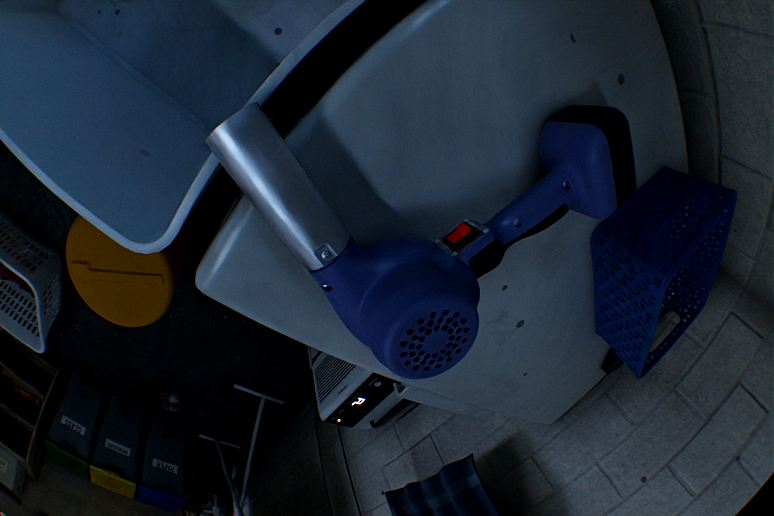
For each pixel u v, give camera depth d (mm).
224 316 1102
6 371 421
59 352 779
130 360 997
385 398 934
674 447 434
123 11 196
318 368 1035
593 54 207
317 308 242
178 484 982
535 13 175
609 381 632
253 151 128
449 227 249
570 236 312
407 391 377
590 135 177
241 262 199
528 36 184
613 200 200
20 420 379
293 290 226
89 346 864
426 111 193
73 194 114
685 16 203
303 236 156
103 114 174
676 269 226
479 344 347
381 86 175
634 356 360
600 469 527
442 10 158
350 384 874
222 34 300
